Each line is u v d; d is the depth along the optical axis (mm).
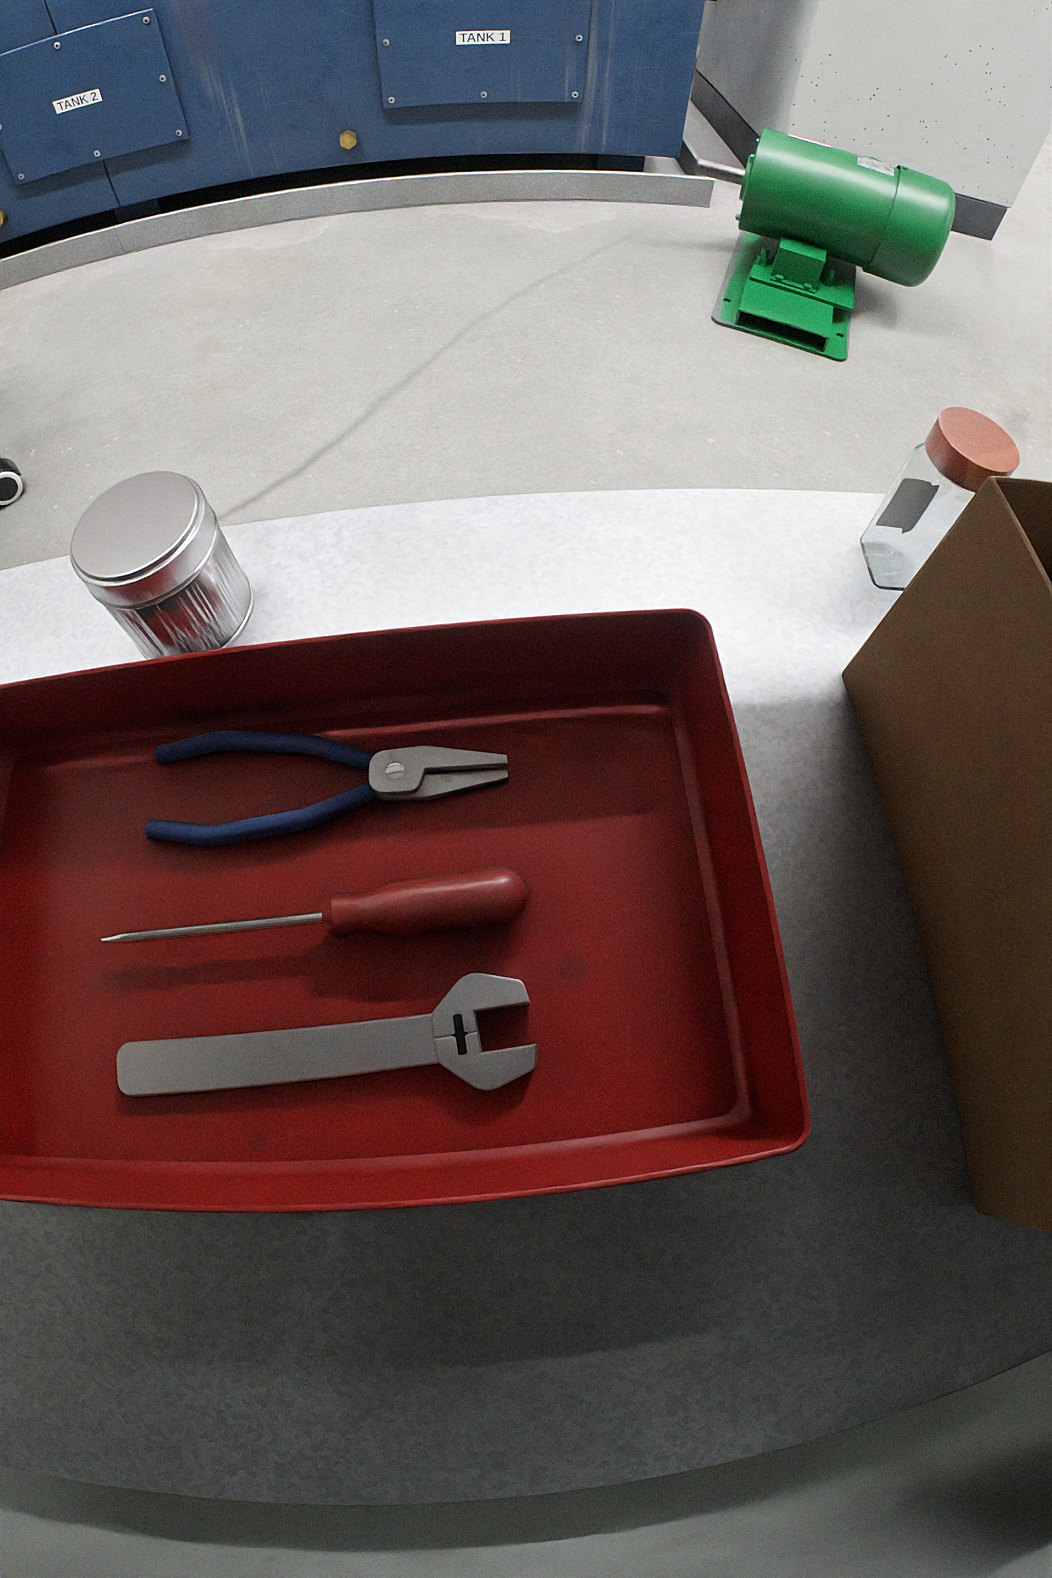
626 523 410
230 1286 254
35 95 690
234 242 993
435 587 386
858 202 801
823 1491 251
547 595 388
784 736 364
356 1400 240
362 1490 224
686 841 338
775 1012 267
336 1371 245
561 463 796
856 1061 306
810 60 855
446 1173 265
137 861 318
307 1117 282
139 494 303
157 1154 270
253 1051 283
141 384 839
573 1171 250
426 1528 257
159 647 339
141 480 306
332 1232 268
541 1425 241
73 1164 263
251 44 736
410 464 785
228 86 792
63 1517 224
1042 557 284
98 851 318
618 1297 265
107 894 311
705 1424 243
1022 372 975
